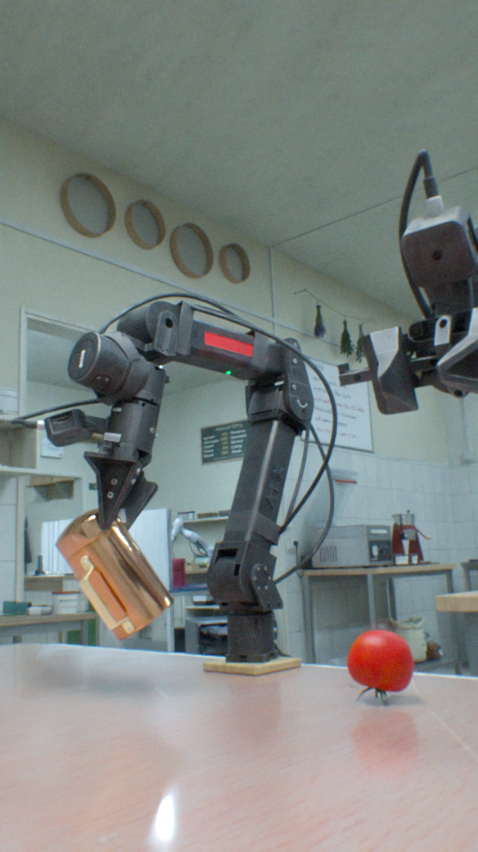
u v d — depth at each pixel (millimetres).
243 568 916
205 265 4710
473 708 649
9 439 3364
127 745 563
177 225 4561
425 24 3146
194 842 362
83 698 775
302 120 3798
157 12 3018
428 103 3696
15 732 624
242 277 4985
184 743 563
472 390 464
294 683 818
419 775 457
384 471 6083
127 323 898
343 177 4382
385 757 502
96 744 571
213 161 4152
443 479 6933
